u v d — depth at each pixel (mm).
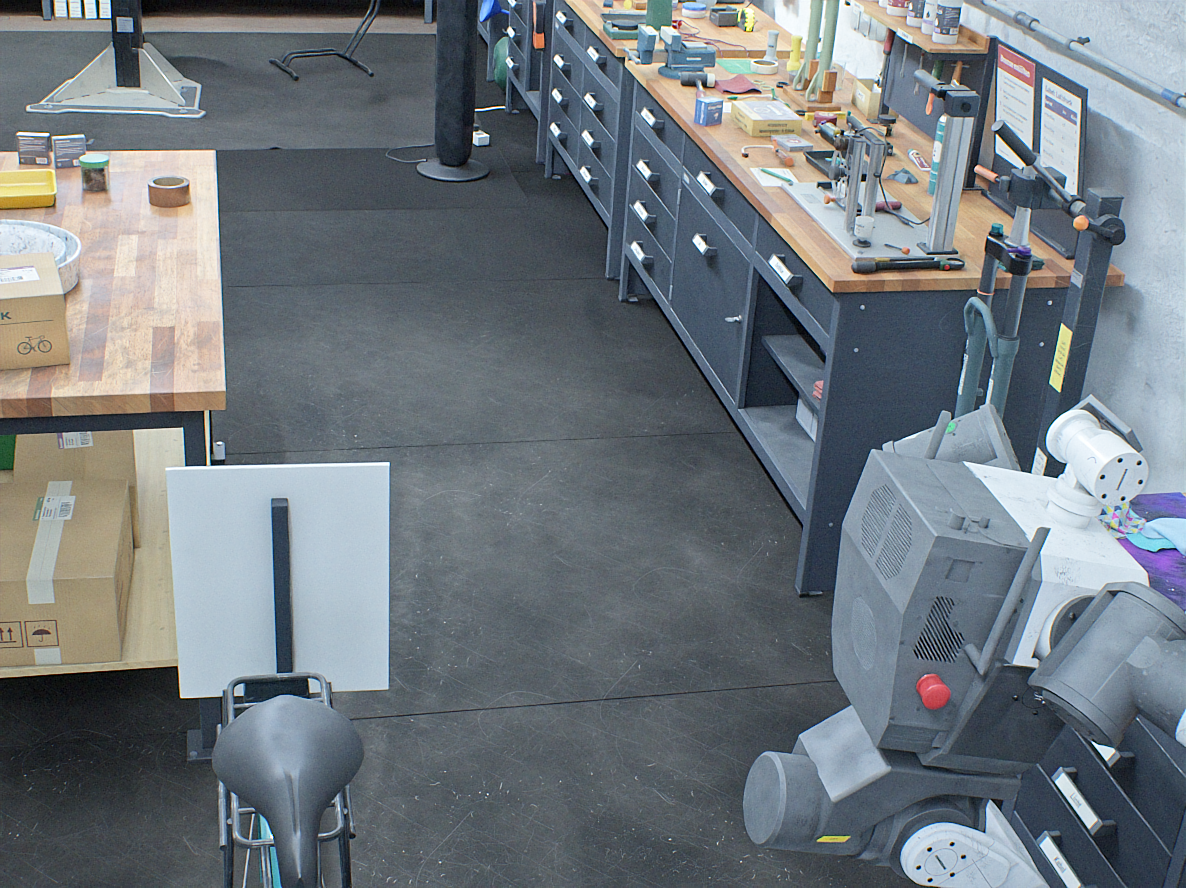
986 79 4154
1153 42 3517
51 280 2964
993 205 4177
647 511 4357
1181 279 3658
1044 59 4111
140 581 3508
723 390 4560
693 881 3083
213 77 7971
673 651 3771
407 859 3087
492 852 3120
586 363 5195
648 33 5056
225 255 5844
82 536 3273
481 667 3666
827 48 4825
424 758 3363
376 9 8201
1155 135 3648
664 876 3090
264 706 1824
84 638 3200
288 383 4924
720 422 4872
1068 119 3763
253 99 7663
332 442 4598
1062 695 1620
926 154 4553
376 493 2416
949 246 3776
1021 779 2945
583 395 4980
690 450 4694
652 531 4263
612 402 4949
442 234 6179
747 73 5243
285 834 1668
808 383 4108
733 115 4725
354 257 5905
